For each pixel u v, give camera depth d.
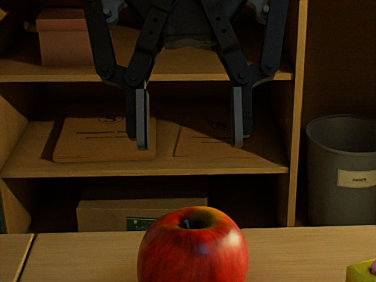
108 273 0.444
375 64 2.099
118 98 2.073
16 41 1.760
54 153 1.660
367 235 0.495
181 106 2.033
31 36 1.808
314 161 1.824
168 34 0.413
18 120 1.782
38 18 1.532
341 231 0.499
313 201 1.886
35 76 1.515
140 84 0.407
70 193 2.083
